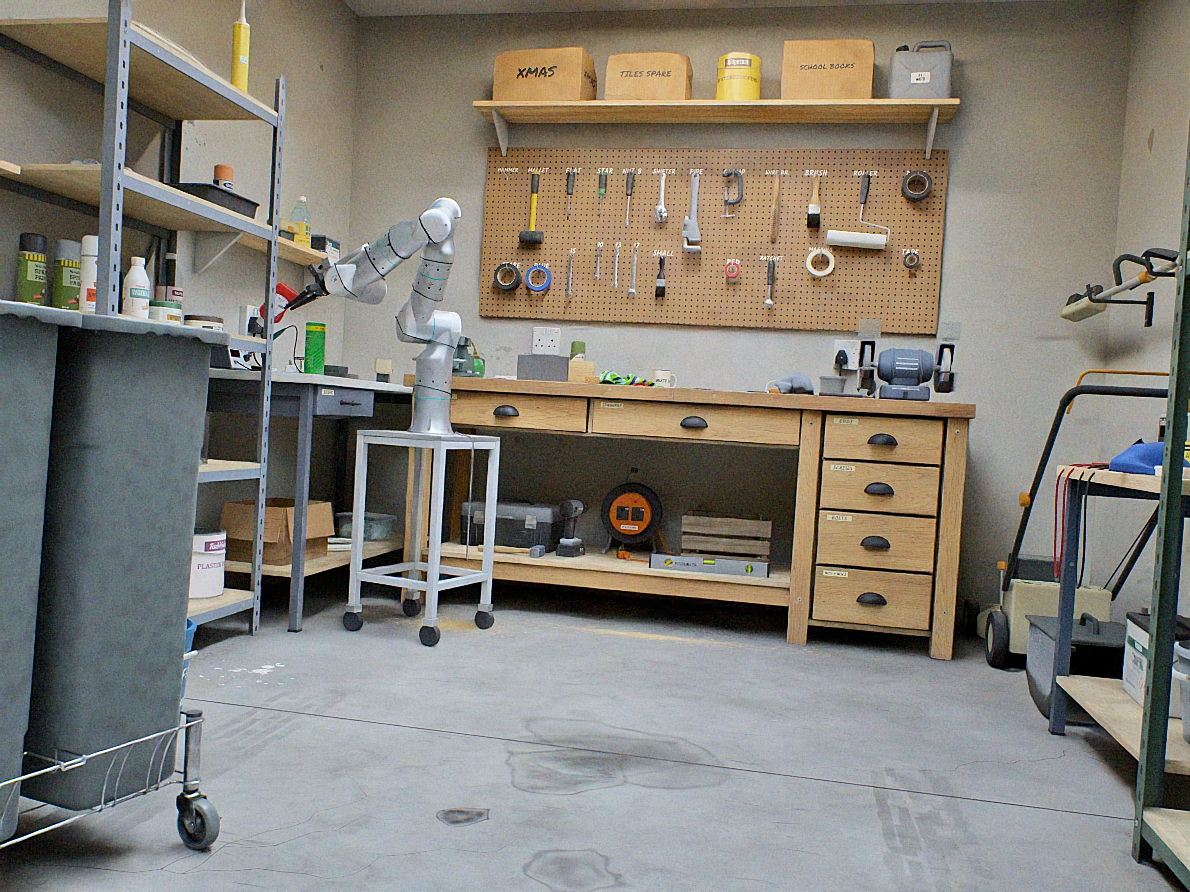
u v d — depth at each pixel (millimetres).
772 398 3523
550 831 1823
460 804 1923
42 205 2734
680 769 2193
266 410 3176
